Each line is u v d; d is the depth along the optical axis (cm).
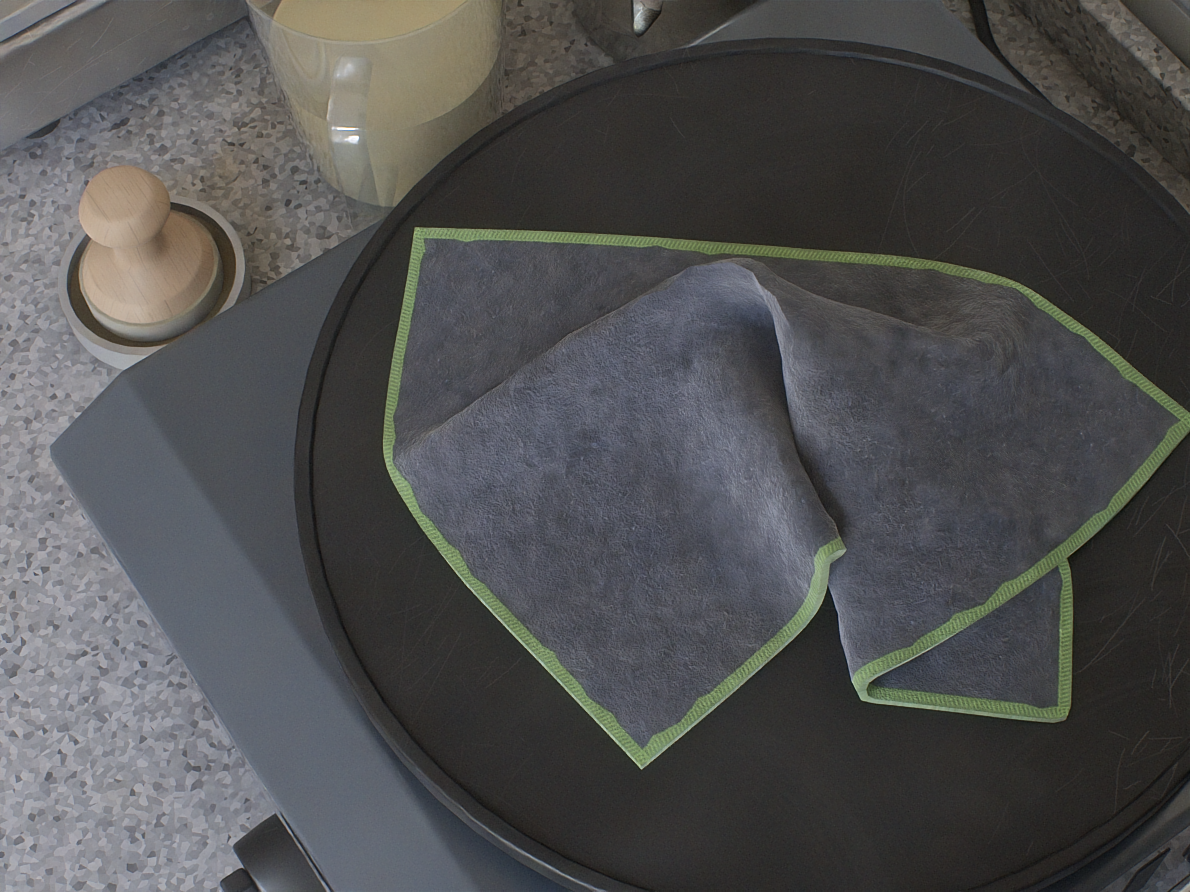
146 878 88.9
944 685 75.4
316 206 103.2
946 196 84.7
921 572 75.8
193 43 104.9
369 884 77.7
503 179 85.6
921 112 86.5
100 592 94.6
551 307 82.5
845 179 85.2
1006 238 83.8
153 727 91.8
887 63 87.6
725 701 75.7
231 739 83.9
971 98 86.7
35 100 101.2
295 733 79.8
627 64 87.6
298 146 104.7
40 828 89.9
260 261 101.9
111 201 93.2
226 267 100.4
